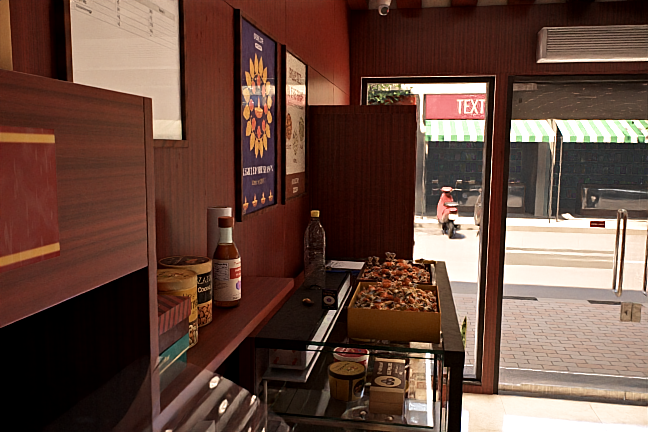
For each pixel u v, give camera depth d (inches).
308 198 105.67
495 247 159.54
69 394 22.29
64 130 15.87
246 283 54.64
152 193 21.21
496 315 162.17
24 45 29.27
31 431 22.80
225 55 59.04
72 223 16.36
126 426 22.01
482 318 164.32
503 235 159.23
